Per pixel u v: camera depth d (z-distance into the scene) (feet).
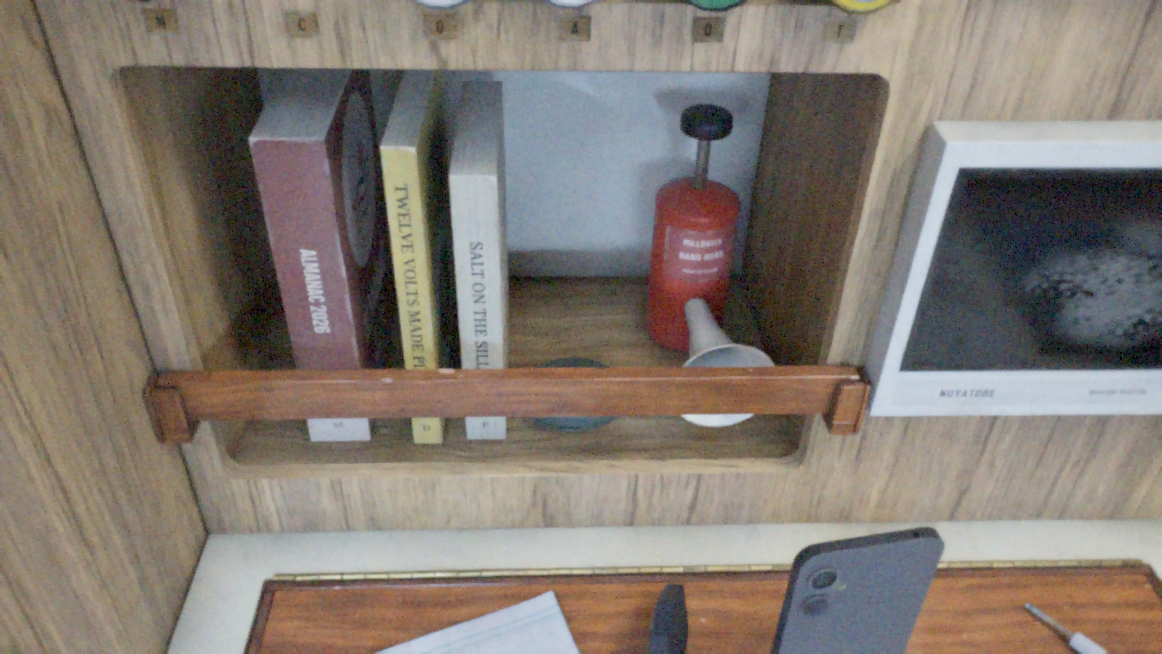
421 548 2.197
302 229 1.864
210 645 1.981
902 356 1.867
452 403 1.938
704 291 2.395
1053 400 1.956
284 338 2.515
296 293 1.956
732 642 2.020
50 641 1.518
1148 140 1.609
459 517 2.217
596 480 2.163
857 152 1.783
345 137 1.946
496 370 1.928
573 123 2.494
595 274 2.788
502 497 2.183
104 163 1.633
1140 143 1.606
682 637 1.960
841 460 2.160
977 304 1.790
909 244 1.746
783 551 2.220
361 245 2.114
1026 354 1.871
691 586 2.132
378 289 2.336
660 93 2.454
